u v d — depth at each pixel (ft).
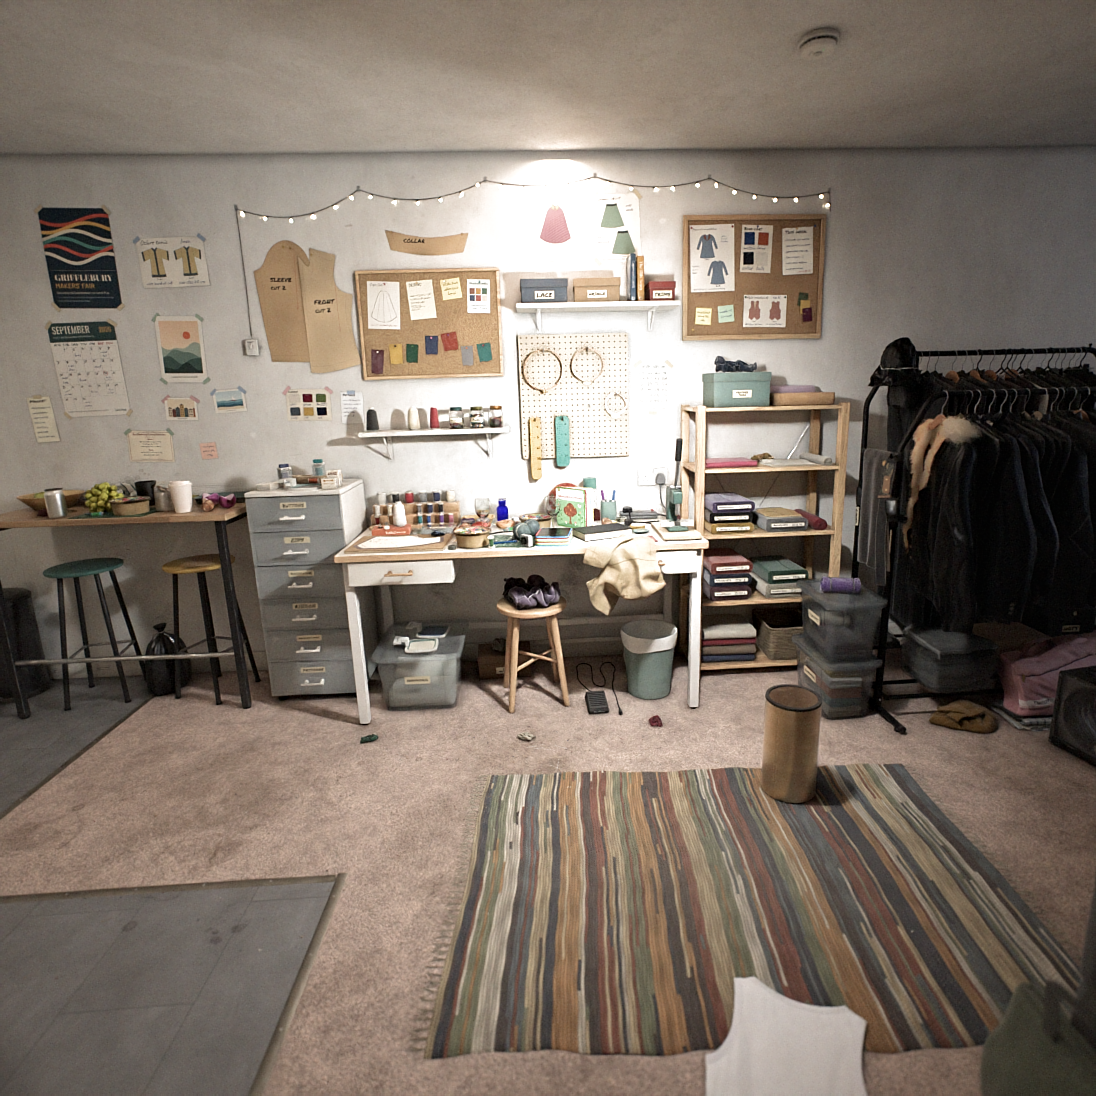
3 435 9.781
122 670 9.614
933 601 8.216
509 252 9.632
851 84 7.520
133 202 9.207
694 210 9.649
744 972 4.919
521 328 9.874
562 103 7.822
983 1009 4.581
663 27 6.231
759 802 6.955
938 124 8.760
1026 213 9.921
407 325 9.728
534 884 5.878
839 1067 4.195
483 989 4.840
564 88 7.434
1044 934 5.185
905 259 9.967
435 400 10.030
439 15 5.938
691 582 8.697
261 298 9.563
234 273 9.479
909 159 9.661
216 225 9.329
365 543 8.710
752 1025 4.487
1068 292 10.214
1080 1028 3.529
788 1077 4.149
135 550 10.260
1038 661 8.384
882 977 4.845
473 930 5.382
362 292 9.593
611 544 8.273
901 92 7.765
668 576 10.569
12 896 5.900
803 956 5.042
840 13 6.084
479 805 7.061
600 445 10.240
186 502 8.875
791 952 5.081
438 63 6.794
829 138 9.149
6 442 9.805
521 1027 4.540
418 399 10.012
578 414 10.119
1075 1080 3.346
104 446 9.896
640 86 7.433
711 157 9.505
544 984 4.868
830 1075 4.146
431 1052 4.384
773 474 10.575
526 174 9.417
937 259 9.993
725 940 5.212
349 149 9.086
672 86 7.453
